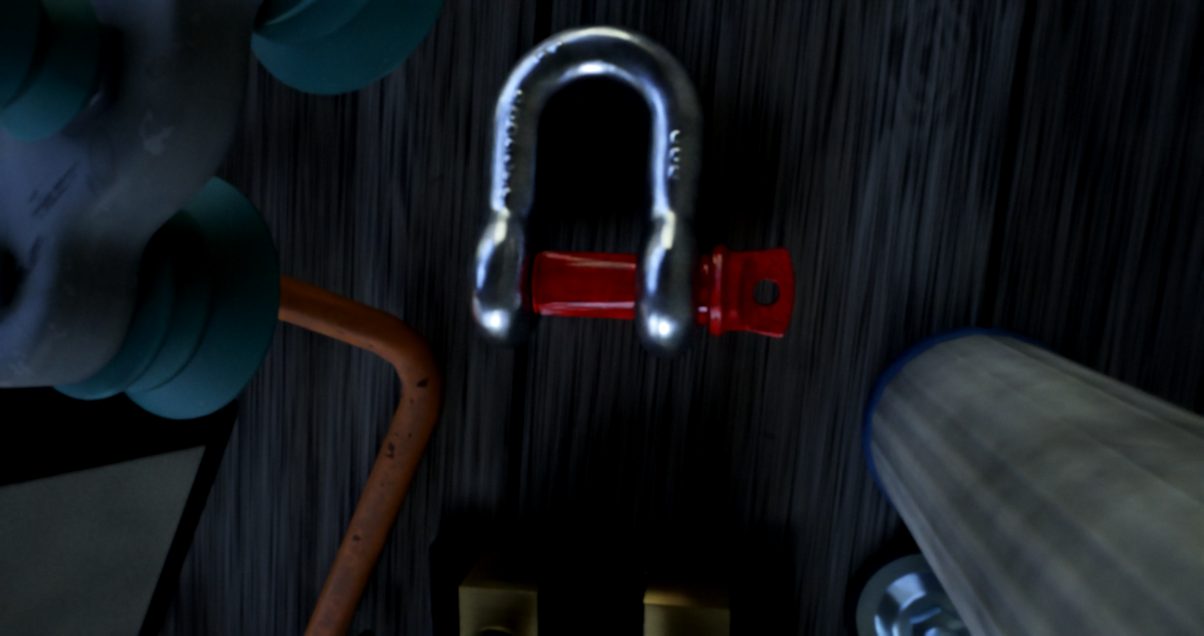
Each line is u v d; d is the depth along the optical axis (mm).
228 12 77
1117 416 136
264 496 277
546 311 223
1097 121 216
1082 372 171
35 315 76
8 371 78
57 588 165
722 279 207
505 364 255
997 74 219
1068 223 220
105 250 79
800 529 244
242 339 96
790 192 232
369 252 258
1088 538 110
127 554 178
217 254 95
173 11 72
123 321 83
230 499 279
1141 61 212
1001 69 218
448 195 251
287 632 282
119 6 75
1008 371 179
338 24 87
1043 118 218
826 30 225
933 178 225
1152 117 213
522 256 214
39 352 77
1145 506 107
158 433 171
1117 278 220
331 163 257
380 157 254
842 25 224
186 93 73
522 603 227
